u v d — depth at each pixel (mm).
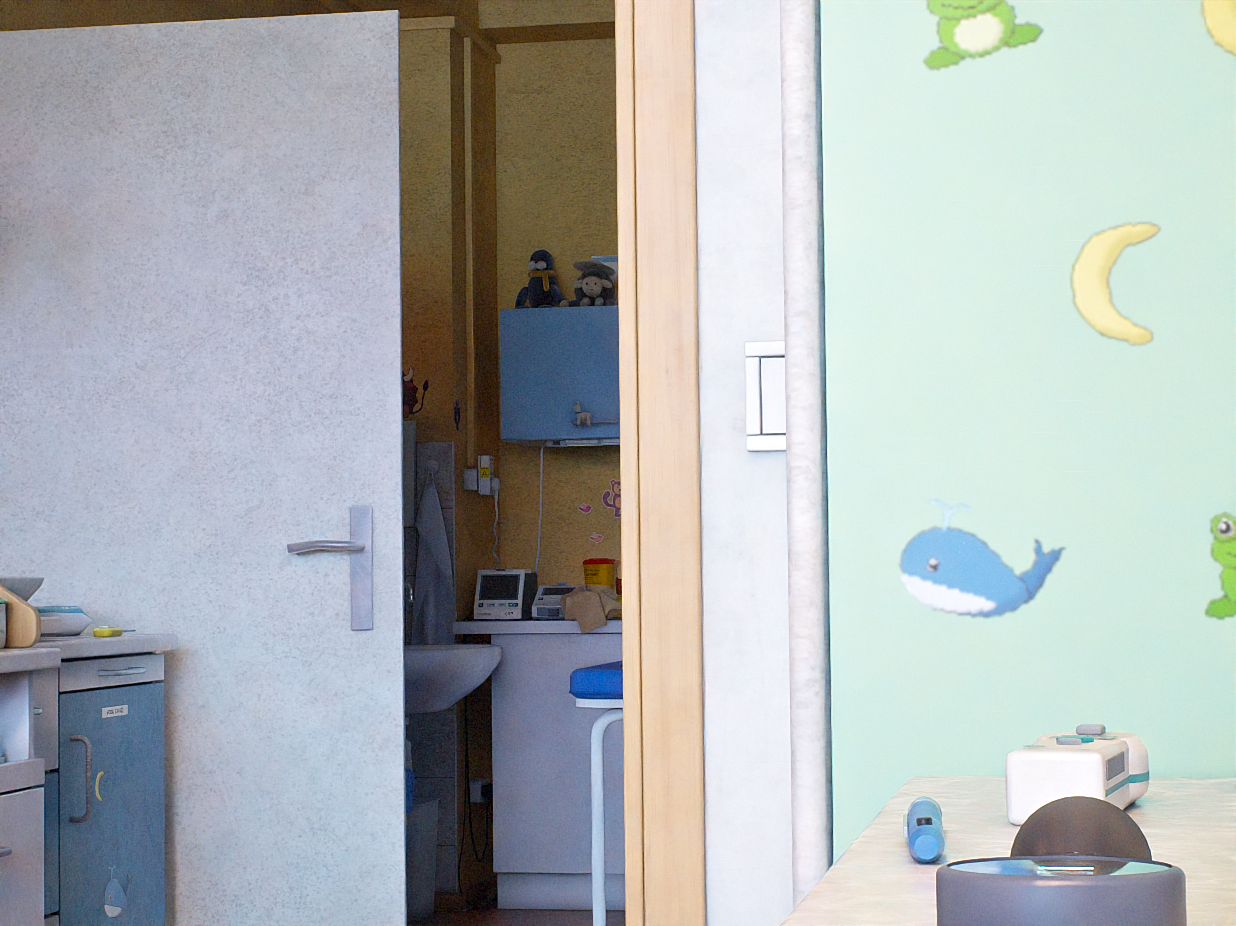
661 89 1869
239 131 4558
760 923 1841
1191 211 1509
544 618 7574
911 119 1519
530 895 7521
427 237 7638
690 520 1851
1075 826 718
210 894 4507
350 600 4483
